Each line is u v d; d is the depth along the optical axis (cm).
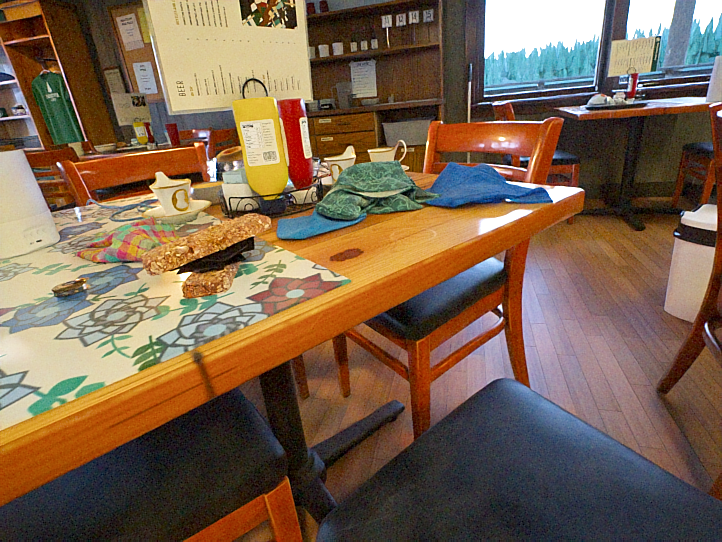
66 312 39.5
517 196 62.1
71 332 35.4
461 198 61.5
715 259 100.1
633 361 136.0
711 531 40.9
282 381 87.0
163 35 56.8
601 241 239.4
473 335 159.5
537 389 127.8
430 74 319.2
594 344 146.8
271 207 68.4
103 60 386.1
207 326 34.2
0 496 23.7
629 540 40.8
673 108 212.5
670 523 41.9
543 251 233.3
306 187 68.8
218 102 64.6
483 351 149.1
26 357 32.2
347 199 59.5
